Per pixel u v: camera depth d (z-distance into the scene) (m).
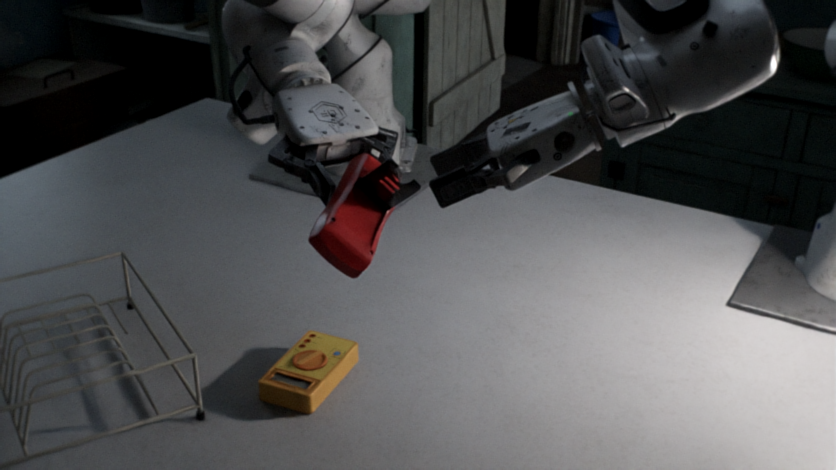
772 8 2.592
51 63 3.570
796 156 2.266
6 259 1.415
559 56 5.190
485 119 4.407
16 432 1.055
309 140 1.048
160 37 3.843
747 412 1.108
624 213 1.593
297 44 1.145
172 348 1.209
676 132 2.397
